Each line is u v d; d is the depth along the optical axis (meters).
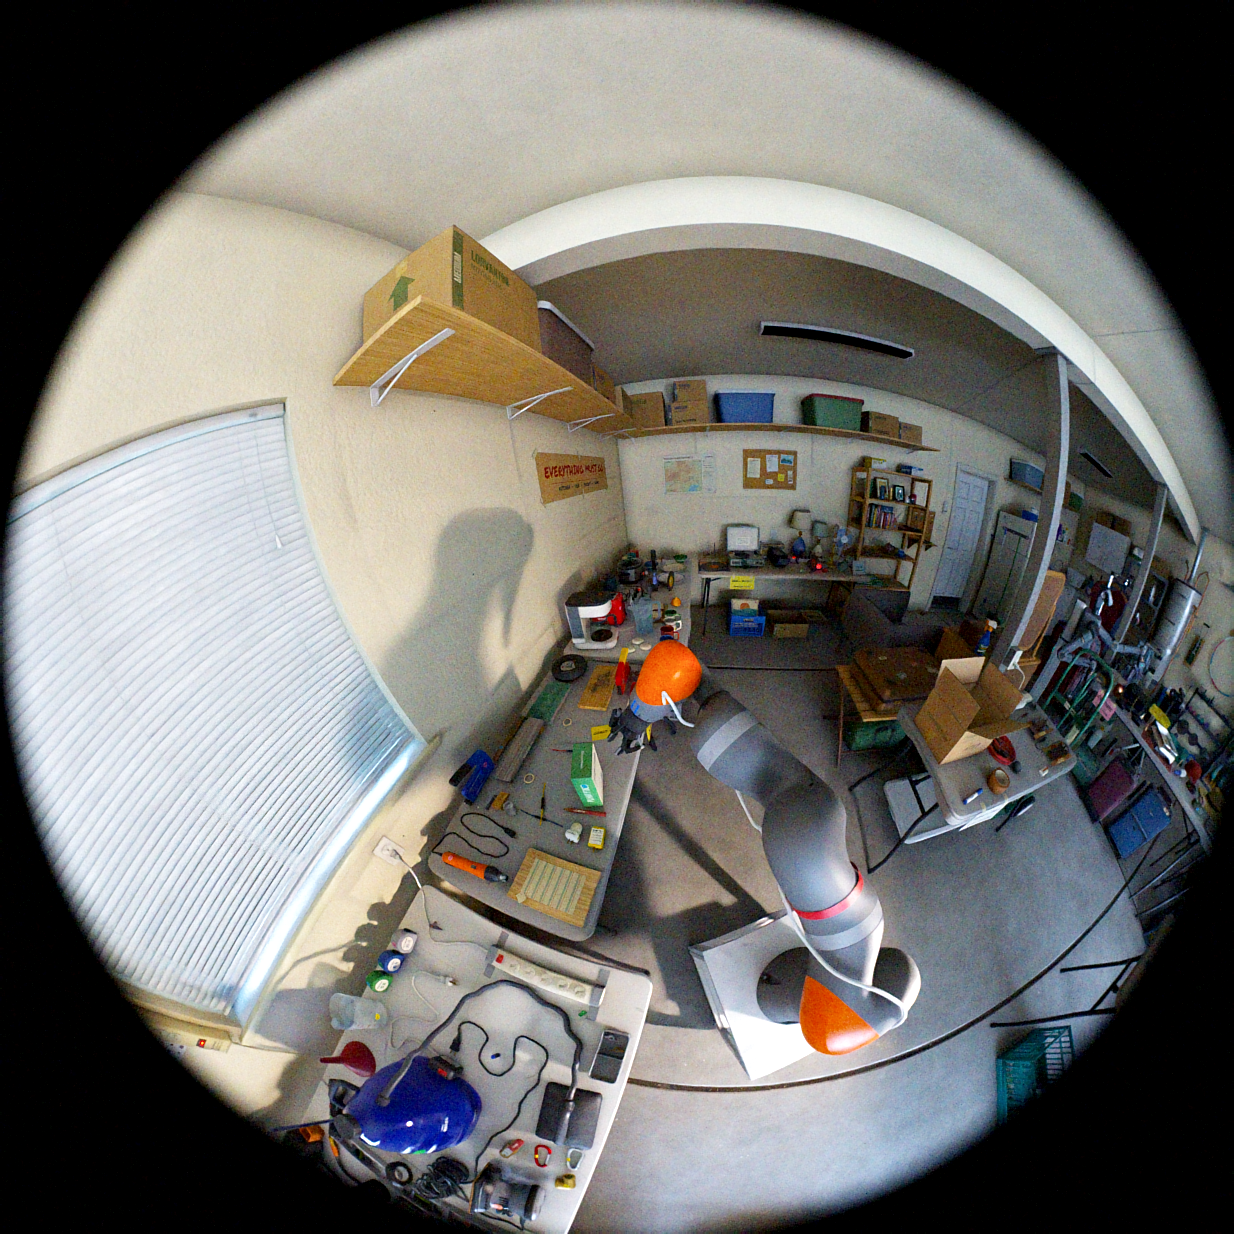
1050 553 0.359
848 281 0.518
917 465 2.002
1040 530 0.385
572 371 0.968
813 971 0.177
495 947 0.392
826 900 0.214
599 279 0.782
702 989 0.549
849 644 2.465
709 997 0.467
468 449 0.894
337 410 0.385
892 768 1.251
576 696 1.308
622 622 1.878
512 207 0.269
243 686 0.260
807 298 0.770
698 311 1.099
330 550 0.465
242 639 0.267
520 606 1.326
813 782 0.354
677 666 0.534
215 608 0.199
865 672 1.293
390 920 0.411
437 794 0.770
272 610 0.345
